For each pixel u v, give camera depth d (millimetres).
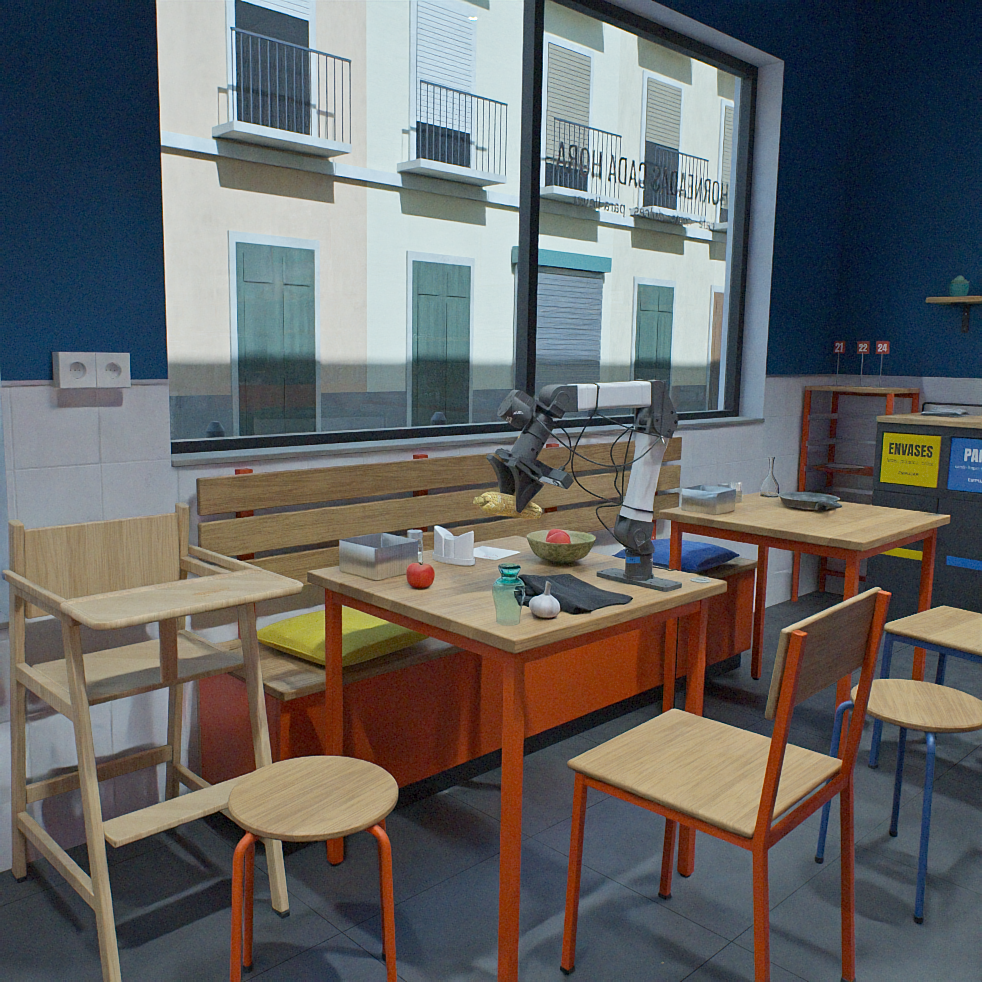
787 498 3221
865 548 2688
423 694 2568
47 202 2152
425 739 2593
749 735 1994
